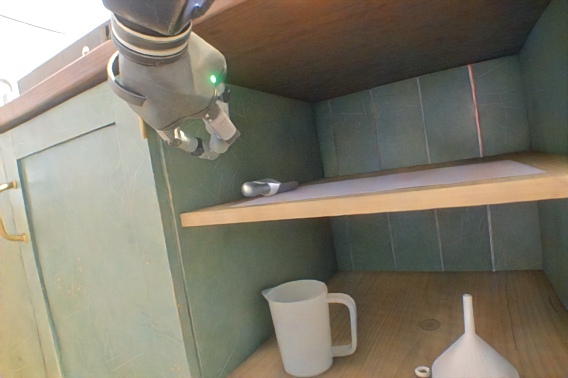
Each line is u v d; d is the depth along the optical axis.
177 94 0.277
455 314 0.590
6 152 0.656
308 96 0.818
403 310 0.642
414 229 0.832
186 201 0.485
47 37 1.258
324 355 0.533
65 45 0.670
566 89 0.402
